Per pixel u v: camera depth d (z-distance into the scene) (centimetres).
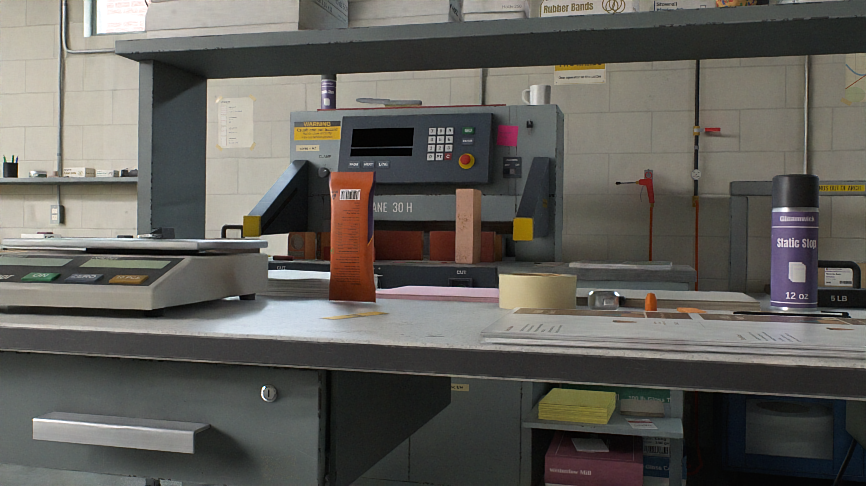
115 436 89.8
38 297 100.5
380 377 103.0
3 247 430.2
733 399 333.8
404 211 326.2
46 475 341.4
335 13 154.3
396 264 270.5
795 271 121.1
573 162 418.2
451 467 294.5
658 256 407.5
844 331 83.5
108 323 93.2
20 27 503.9
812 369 71.3
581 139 417.2
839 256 386.6
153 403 92.5
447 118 317.7
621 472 256.6
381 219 328.6
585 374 76.2
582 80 416.7
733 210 356.1
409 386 115.3
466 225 275.8
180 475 91.6
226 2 142.4
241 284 120.8
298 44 137.8
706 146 401.8
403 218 326.3
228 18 142.3
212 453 90.6
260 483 89.1
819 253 388.8
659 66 407.5
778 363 72.0
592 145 415.8
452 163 313.2
